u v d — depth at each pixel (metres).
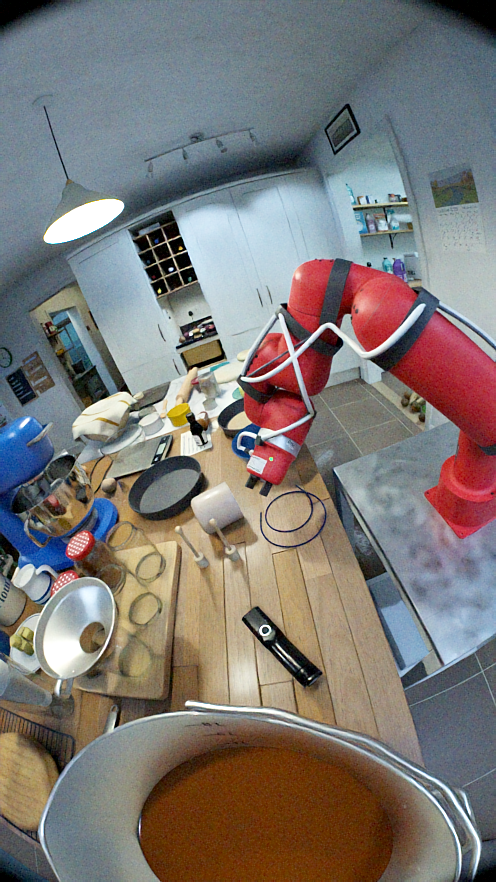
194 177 1.779
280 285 2.215
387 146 1.493
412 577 0.374
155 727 0.150
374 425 2.103
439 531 0.415
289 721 0.126
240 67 0.470
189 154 1.312
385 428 2.030
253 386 0.435
